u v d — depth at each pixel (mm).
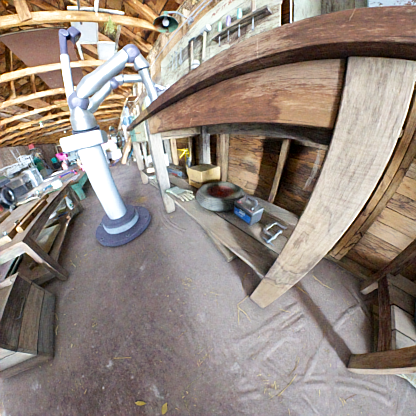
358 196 134
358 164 121
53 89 1192
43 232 590
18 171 1820
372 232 471
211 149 1317
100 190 715
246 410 161
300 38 79
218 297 554
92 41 700
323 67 99
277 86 161
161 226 1014
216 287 600
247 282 617
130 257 736
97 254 721
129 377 226
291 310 465
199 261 739
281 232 596
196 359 323
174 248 822
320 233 203
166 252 791
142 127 819
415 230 271
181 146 1790
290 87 148
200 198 773
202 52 658
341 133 124
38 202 545
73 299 427
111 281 575
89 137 458
